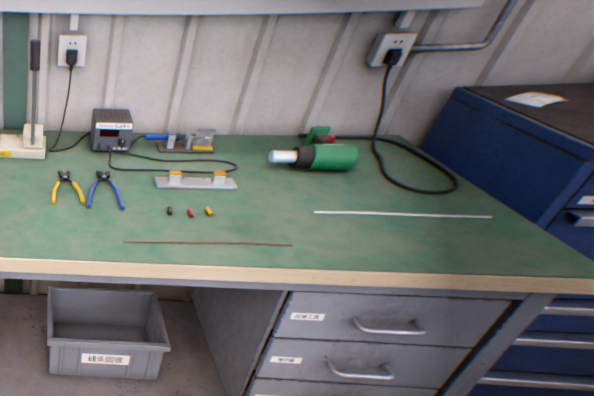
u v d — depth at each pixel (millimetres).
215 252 1190
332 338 1316
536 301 1219
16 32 1616
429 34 1598
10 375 1762
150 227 1275
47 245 1201
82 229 1262
